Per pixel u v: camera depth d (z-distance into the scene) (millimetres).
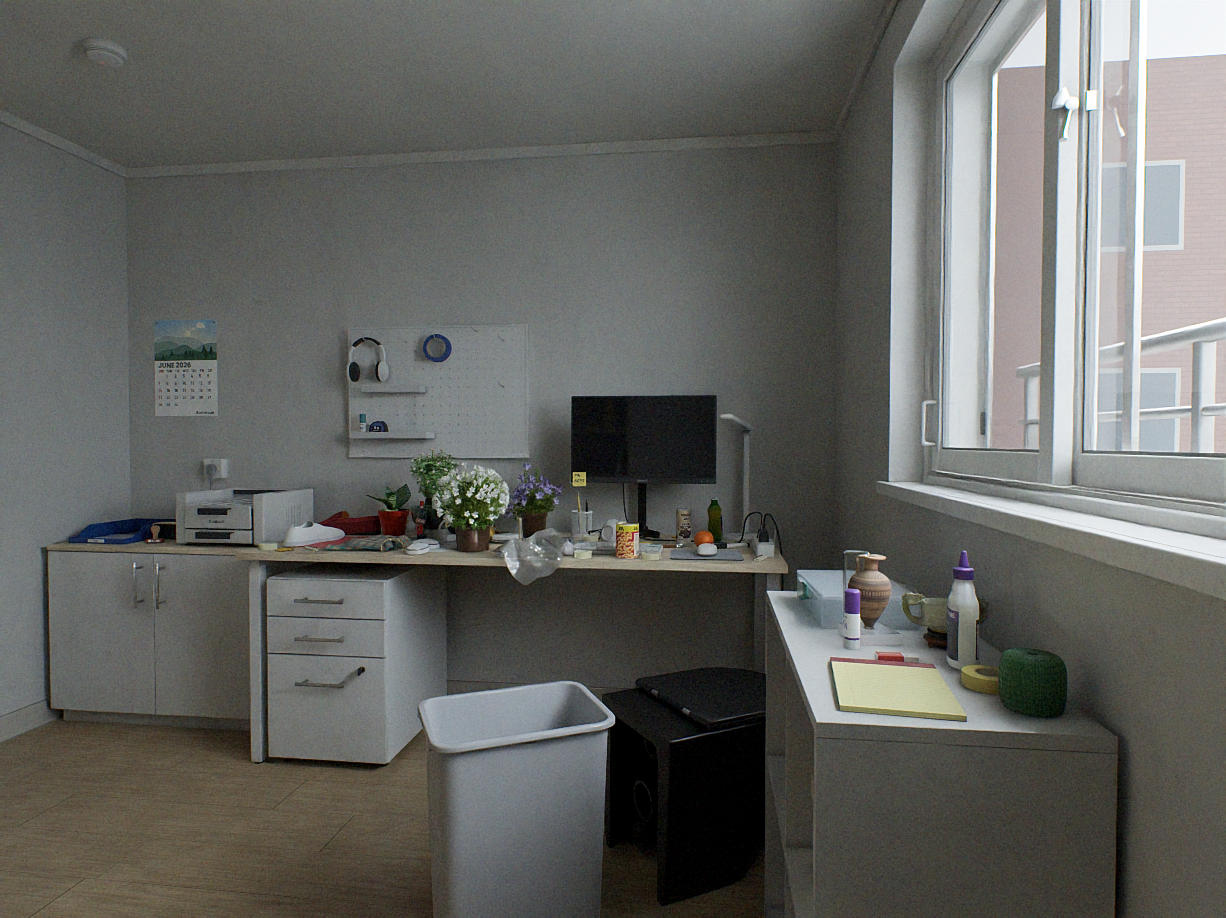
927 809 866
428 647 2743
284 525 2842
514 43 2176
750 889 1775
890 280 1961
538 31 2112
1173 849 758
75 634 2771
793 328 2827
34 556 2769
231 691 2690
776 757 1626
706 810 1733
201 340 3160
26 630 2738
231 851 1936
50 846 1958
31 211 2749
